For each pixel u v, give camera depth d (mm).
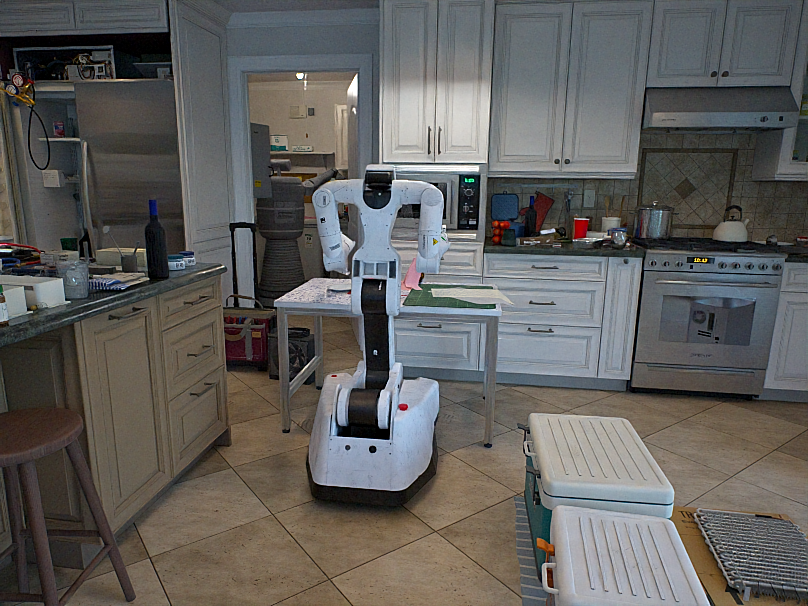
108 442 1894
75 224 4273
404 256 3566
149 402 2100
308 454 2483
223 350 2679
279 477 2508
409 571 1913
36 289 1639
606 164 3526
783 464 2684
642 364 3460
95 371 1800
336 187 2383
